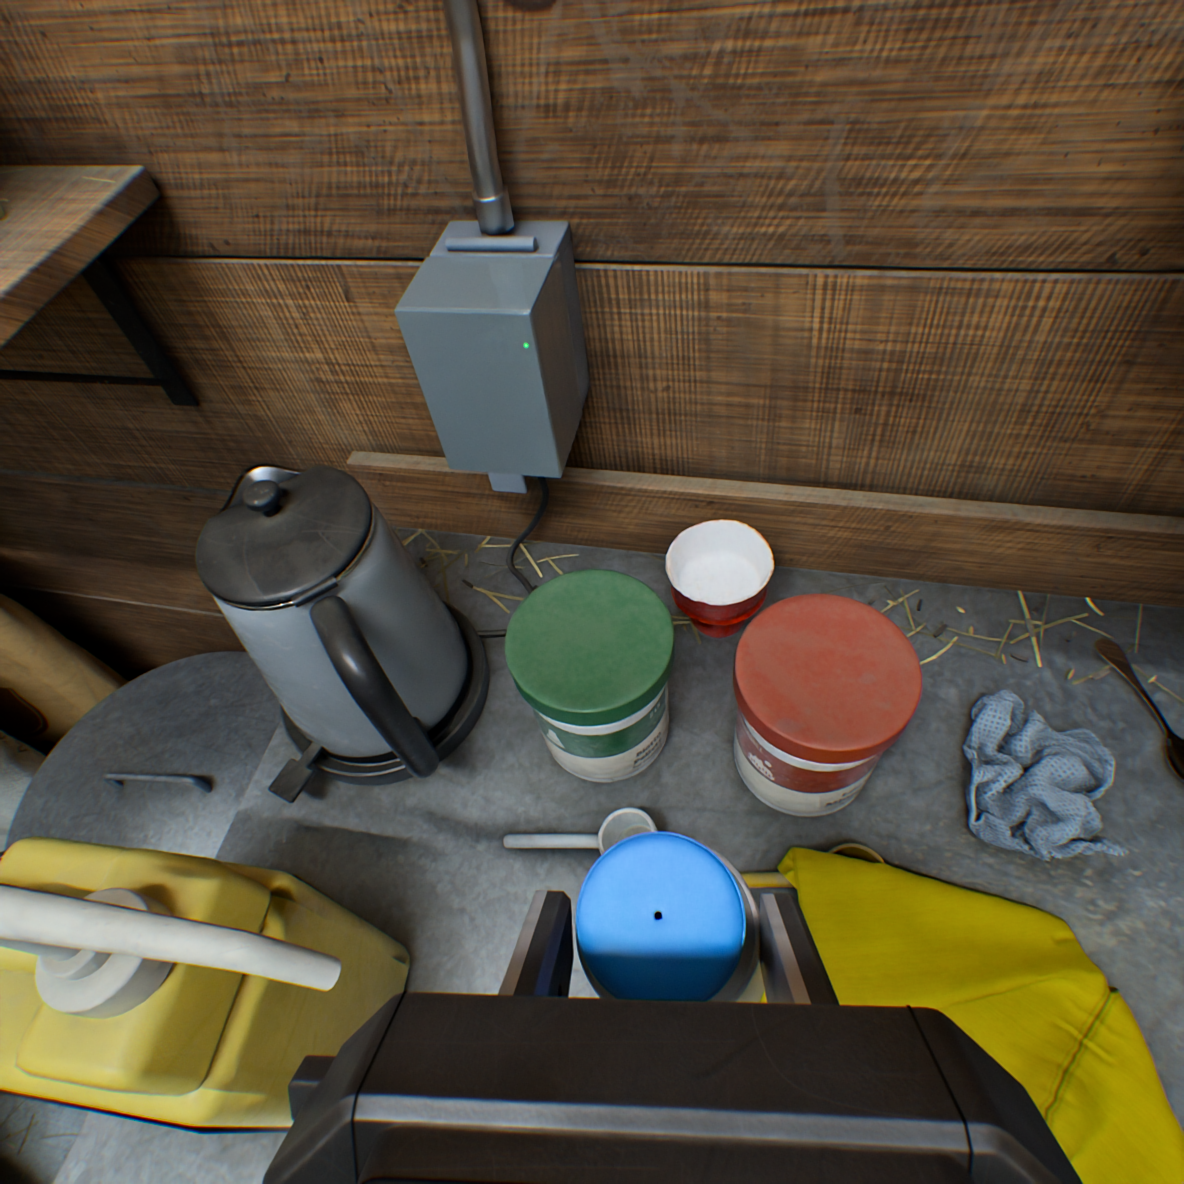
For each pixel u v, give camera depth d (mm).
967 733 576
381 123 466
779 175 439
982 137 401
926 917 483
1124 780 542
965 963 469
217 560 467
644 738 539
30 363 736
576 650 497
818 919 487
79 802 946
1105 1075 435
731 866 193
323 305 596
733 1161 96
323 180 506
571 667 490
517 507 701
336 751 586
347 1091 108
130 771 954
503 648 670
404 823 585
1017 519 578
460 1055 113
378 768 594
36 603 1241
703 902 163
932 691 599
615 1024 118
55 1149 1229
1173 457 537
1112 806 532
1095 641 608
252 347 651
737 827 554
